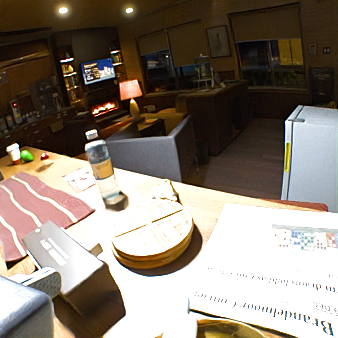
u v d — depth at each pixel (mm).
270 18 3122
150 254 364
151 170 1863
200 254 388
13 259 415
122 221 468
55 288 117
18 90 3863
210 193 568
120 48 5531
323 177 1107
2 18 2417
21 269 396
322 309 217
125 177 748
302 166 1196
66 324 273
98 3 3107
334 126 962
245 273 314
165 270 368
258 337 91
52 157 1147
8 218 610
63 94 4738
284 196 1373
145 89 5723
